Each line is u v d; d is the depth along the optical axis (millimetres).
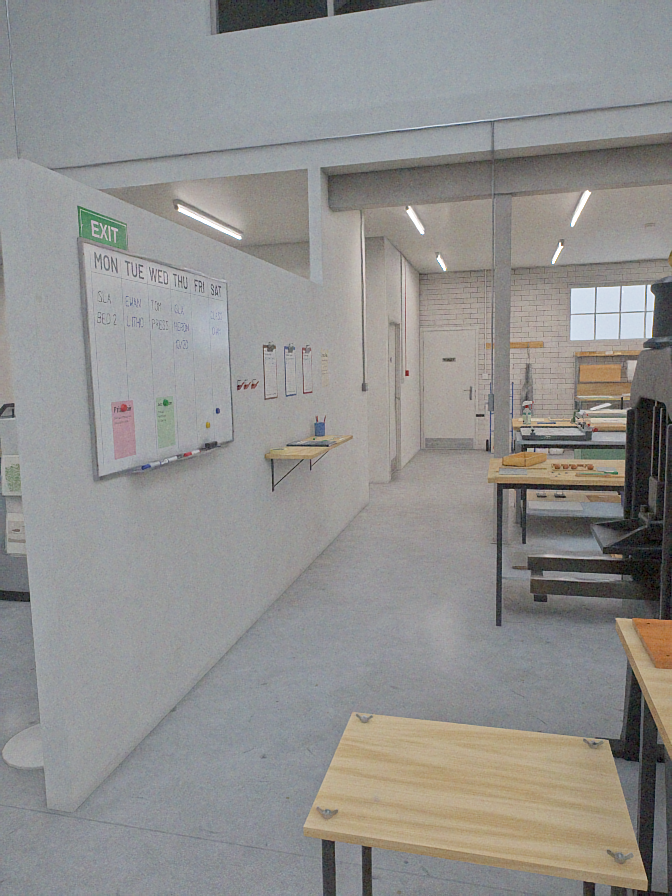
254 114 5649
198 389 3081
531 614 3870
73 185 2193
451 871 1924
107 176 5568
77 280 2218
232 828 2125
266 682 3107
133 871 1952
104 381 2353
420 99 5305
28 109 6165
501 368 5225
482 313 11006
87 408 2278
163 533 2797
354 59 5392
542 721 2716
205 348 3150
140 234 2600
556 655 3323
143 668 2650
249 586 3760
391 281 8439
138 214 2585
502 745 1403
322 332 5234
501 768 1323
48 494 2087
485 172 5056
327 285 5371
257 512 3873
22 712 2882
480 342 11071
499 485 3609
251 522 3782
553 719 2729
